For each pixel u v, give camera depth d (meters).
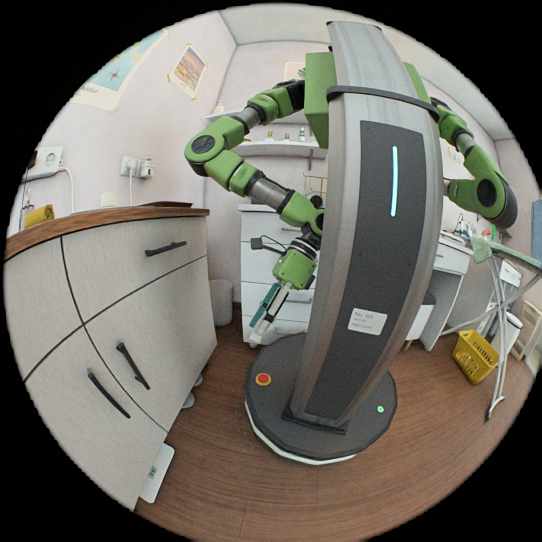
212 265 1.221
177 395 0.388
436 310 0.812
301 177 0.947
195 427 0.417
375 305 0.177
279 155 0.901
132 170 0.383
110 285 0.199
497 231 0.695
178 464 0.241
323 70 0.152
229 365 0.771
